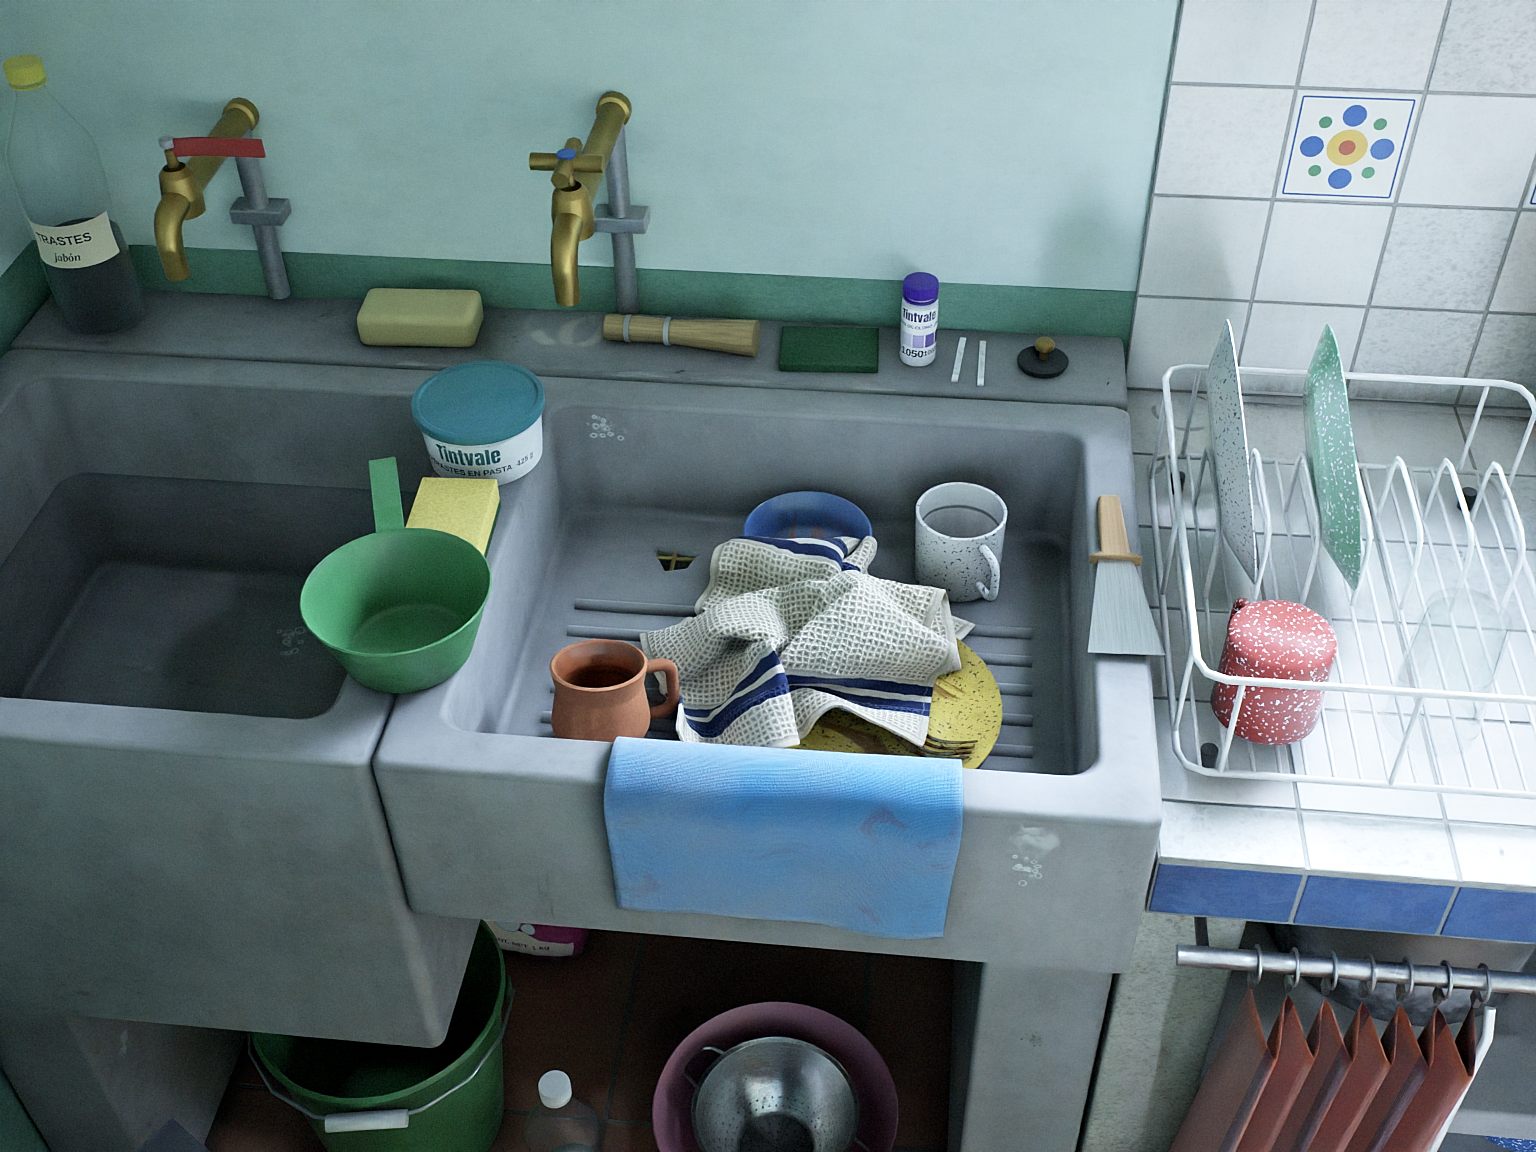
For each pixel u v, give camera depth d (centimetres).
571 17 146.4
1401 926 123.7
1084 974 138.8
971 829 118.7
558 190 135.2
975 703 139.6
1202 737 130.3
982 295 160.4
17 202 165.8
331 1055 198.9
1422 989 151.6
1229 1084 132.8
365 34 149.6
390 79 152.3
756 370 158.3
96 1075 169.5
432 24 148.3
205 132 158.2
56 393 161.1
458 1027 204.4
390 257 165.2
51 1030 164.3
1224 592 142.8
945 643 140.2
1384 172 146.6
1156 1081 148.3
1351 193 148.3
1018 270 158.3
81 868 134.4
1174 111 145.0
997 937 126.8
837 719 139.9
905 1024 207.6
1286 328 158.3
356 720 124.8
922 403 153.9
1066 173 151.0
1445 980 123.0
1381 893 121.4
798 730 138.6
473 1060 178.8
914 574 154.5
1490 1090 151.1
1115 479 145.0
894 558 157.4
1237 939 133.4
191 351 162.3
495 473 144.4
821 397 154.8
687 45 146.9
